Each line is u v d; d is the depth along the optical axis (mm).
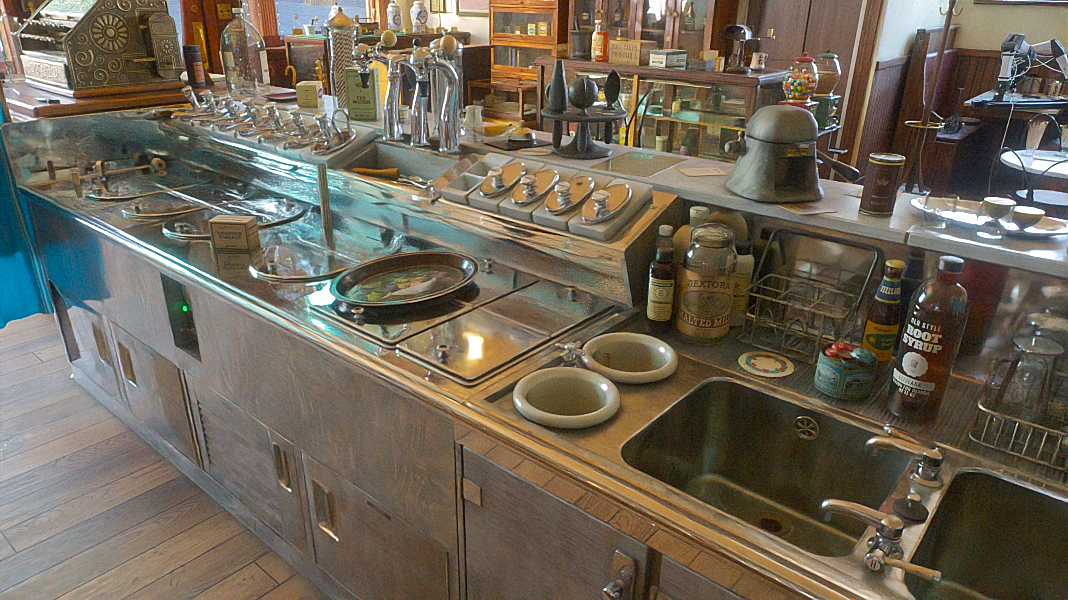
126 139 2871
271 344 1704
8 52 4739
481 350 1480
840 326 1586
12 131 2577
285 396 1739
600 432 1275
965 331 1442
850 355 1383
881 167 1485
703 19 5783
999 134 6328
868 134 5398
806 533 1395
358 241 2106
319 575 1954
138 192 2558
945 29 5011
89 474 2429
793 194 1622
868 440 1206
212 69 5700
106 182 2679
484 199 1864
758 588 978
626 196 1708
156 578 2011
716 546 993
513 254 1911
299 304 1714
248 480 2073
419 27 7020
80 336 2714
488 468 1295
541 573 1287
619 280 1698
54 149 2691
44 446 2571
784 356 1542
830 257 1573
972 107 5495
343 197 2324
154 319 2155
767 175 1597
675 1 5610
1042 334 1357
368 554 1708
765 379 1453
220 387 1984
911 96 5668
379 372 1420
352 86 2462
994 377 1433
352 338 1554
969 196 5855
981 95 5824
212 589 1977
